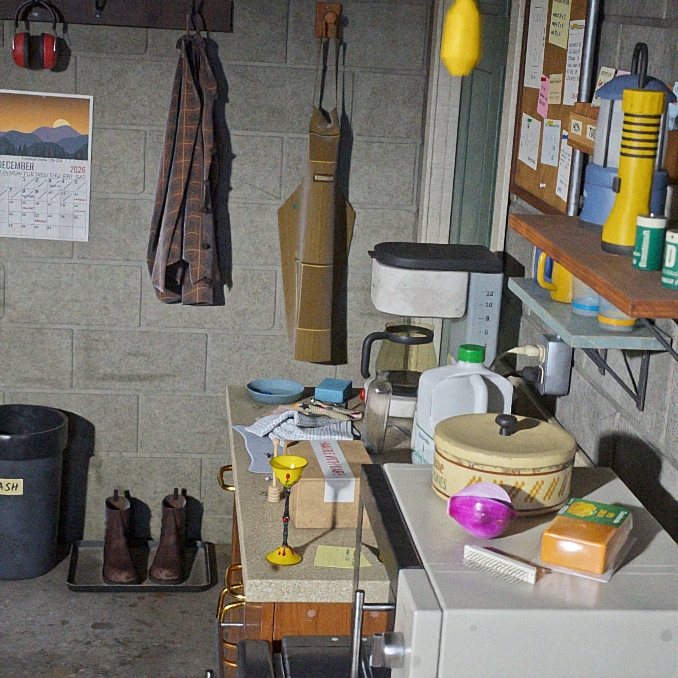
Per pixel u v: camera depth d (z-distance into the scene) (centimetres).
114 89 396.7
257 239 412.5
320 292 402.7
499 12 337.8
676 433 194.9
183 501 422.2
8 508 393.5
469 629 144.7
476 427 179.4
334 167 397.3
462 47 66.0
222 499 432.4
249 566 202.5
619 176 157.4
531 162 272.9
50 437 392.3
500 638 145.4
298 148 406.9
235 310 417.3
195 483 430.0
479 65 362.9
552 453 170.8
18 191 400.4
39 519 398.5
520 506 170.4
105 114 398.2
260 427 261.0
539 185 267.3
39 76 393.4
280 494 232.0
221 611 248.7
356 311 421.7
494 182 341.4
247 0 394.4
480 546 161.2
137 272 411.0
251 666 186.1
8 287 408.0
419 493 177.1
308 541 213.0
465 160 376.0
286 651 190.1
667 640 147.7
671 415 197.0
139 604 390.5
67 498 426.8
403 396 277.9
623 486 184.3
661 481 200.3
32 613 381.0
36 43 391.0
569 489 176.3
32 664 353.0
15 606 384.6
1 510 393.7
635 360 213.1
